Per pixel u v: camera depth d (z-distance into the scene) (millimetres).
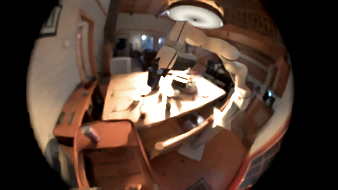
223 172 431
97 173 187
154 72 362
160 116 598
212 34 2932
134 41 5997
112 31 2308
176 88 939
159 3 3479
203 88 1136
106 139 328
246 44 1575
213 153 813
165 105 658
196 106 746
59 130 202
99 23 1393
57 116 279
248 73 2704
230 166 469
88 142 259
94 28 1164
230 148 796
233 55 263
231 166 459
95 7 701
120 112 566
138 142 369
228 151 756
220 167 540
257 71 1916
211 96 954
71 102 530
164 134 752
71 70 659
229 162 550
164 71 428
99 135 331
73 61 684
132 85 949
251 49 1438
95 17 977
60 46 280
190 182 453
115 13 1948
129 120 484
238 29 1064
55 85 309
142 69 3380
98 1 611
